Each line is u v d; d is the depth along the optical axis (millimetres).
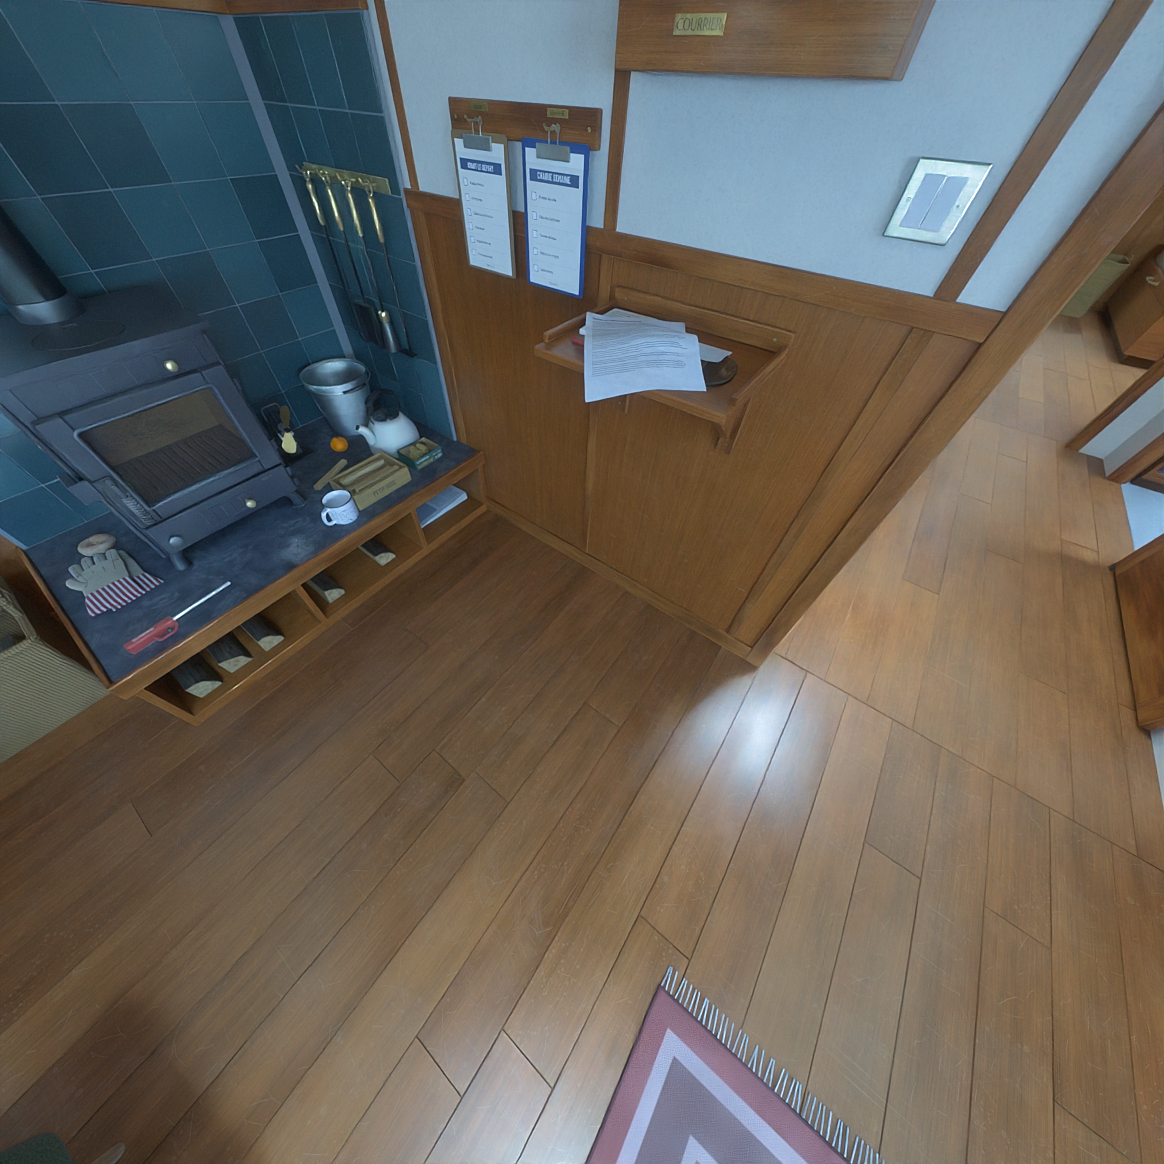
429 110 936
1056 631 1524
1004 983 916
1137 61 441
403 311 1377
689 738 1239
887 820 1114
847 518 922
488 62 808
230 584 1186
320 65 1009
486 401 1432
